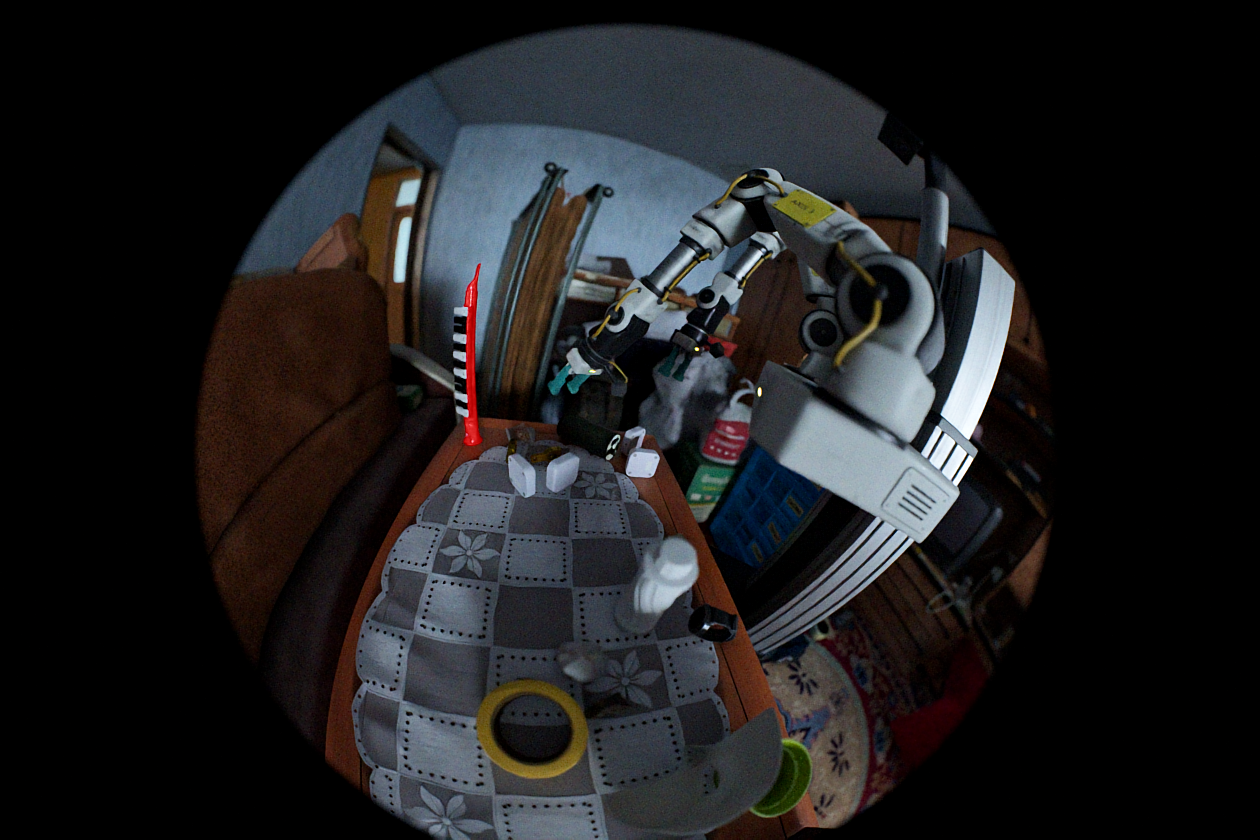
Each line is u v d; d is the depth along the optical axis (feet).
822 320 1.199
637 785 0.375
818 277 1.125
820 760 0.843
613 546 1.365
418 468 2.277
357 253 1.056
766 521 2.765
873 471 0.558
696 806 0.227
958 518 1.567
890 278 0.318
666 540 0.750
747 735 0.427
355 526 1.213
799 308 4.407
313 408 0.873
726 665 0.858
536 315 2.989
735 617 0.900
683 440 4.121
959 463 0.499
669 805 0.263
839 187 2.650
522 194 4.282
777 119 1.517
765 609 1.461
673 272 1.073
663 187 4.876
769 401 0.766
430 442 2.579
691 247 0.968
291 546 0.623
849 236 0.411
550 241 2.903
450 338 6.145
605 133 3.436
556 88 1.514
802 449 0.670
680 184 4.849
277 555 0.481
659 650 0.891
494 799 0.220
